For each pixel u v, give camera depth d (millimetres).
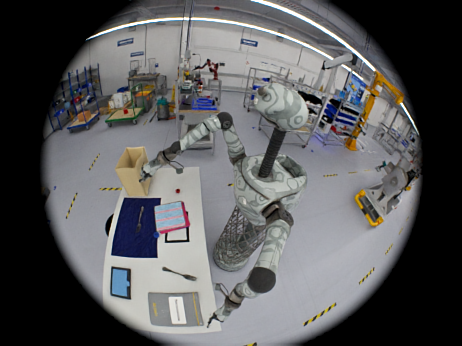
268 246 349
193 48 5269
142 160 831
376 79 2688
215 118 513
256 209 507
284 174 546
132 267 521
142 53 4745
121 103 3796
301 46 5781
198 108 2120
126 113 3303
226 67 6231
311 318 847
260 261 311
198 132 514
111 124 3121
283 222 412
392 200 2043
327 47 4784
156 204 838
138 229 679
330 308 897
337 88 7837
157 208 810
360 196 2223
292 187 511
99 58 3975
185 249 667
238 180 571
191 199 917
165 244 664
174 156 531
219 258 1184
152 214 781
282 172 554
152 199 859
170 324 350
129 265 523
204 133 522
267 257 315
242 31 5055
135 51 4554
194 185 1010
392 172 1511
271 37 5386
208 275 584
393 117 11021
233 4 3741
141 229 693
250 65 6342
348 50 3657
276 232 385
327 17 2622
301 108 298
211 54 5648
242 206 580
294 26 4943
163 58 5239
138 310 360
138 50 4575
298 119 310
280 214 445
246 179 535
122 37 3796
